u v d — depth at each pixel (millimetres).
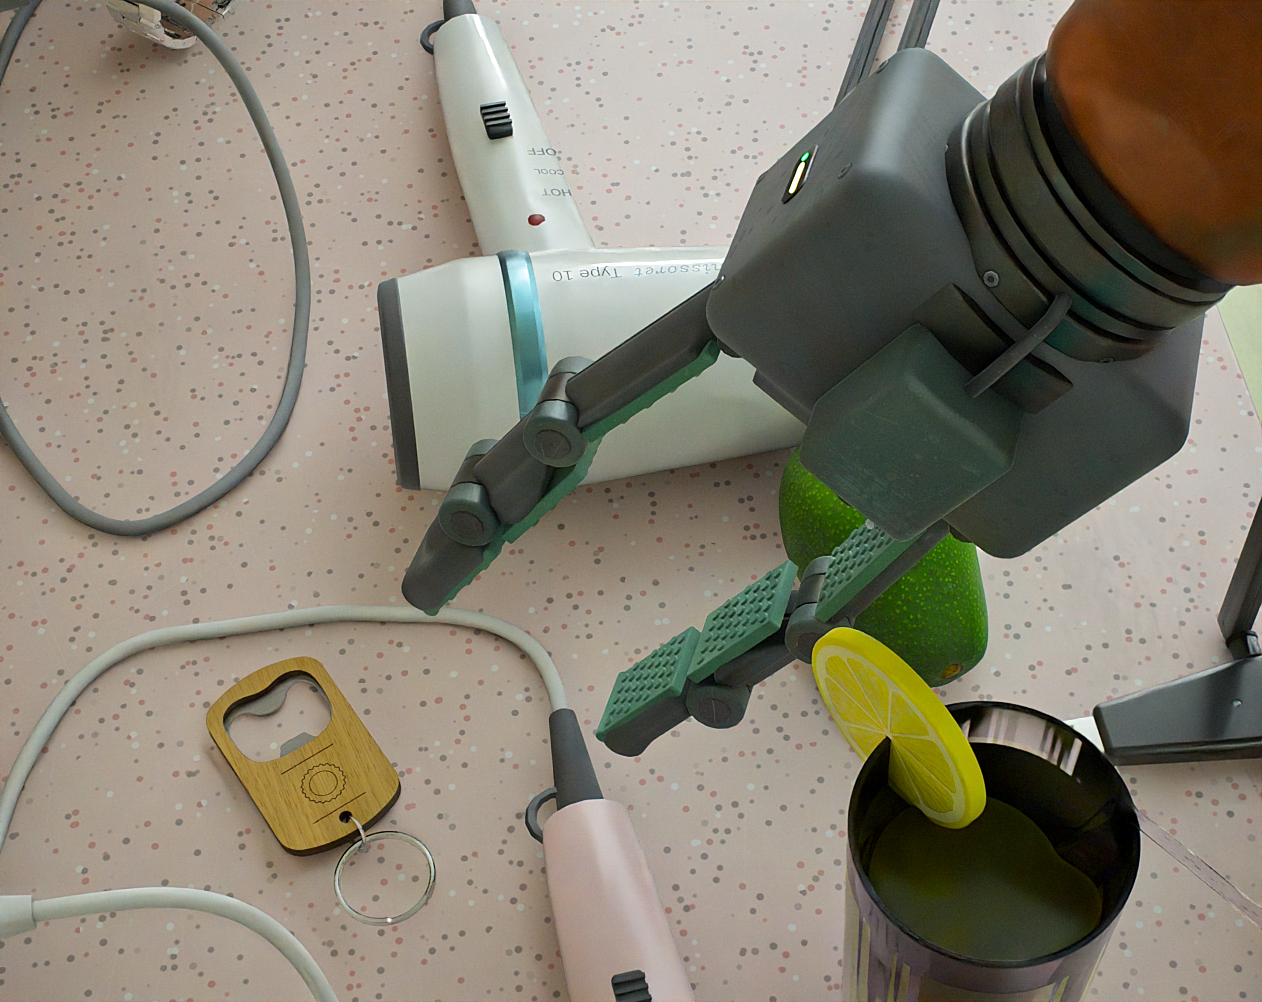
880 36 831
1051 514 490
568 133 825
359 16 861
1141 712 676
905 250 454
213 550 732
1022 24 845
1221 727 671
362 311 783
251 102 764
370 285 789
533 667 704
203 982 652
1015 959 512
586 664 704
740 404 696
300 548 731
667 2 859
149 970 655
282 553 730
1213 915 651
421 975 650
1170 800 671
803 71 837
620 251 708
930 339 461
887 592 664
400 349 681
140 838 677
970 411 457
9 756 694
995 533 498
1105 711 677
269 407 762
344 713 691
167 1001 649
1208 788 673
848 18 850
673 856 667
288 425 758
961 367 463
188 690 704
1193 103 418
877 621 669
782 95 830
